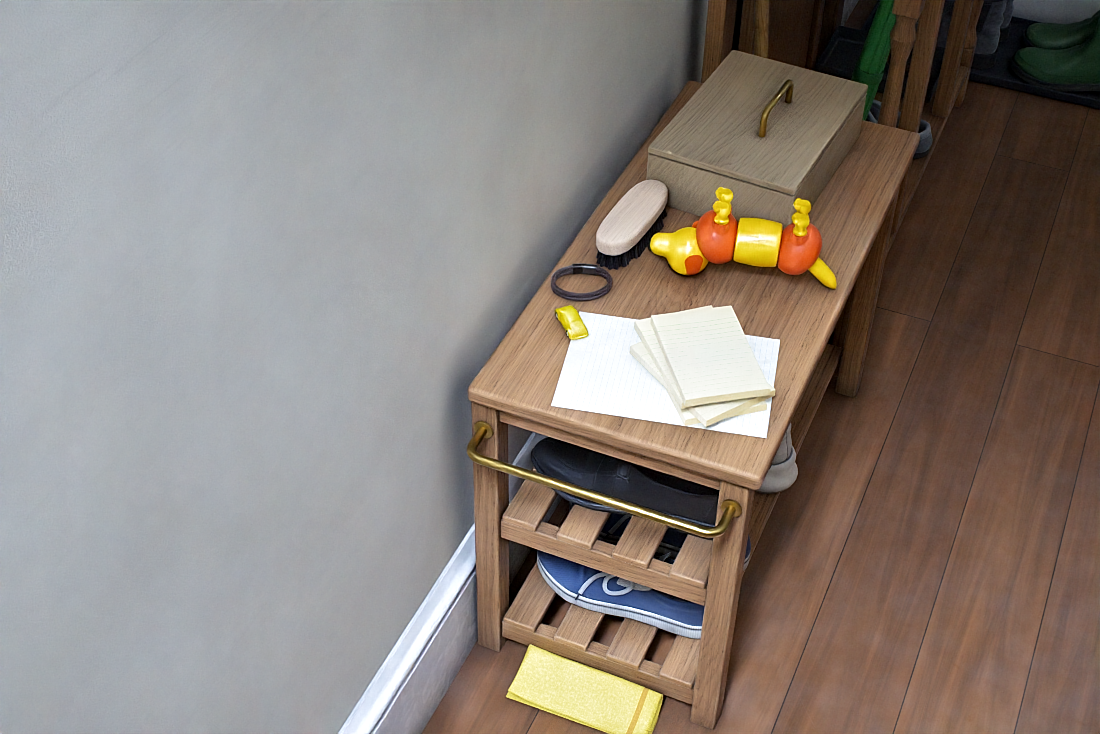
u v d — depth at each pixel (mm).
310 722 1690
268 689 1558
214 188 1192
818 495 2344
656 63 2232
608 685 2027
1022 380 2552
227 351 1283
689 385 1721
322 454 1521
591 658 2037
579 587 2057
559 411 1750
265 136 1242
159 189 1121
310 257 1377
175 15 1078
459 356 1807
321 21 1275
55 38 963
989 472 2385
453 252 1697
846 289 1930
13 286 994
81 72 997
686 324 1802
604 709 2016
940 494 2348
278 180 1283
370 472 1651
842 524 2298
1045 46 3346
